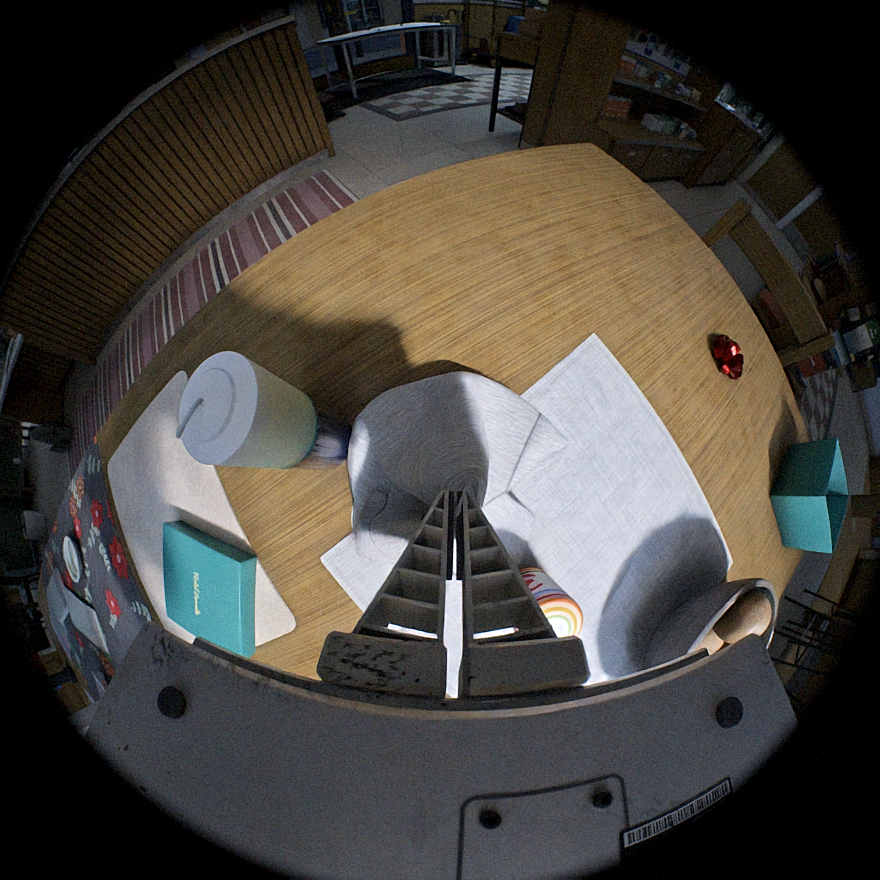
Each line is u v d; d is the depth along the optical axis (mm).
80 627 207
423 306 264
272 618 228
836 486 143
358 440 220
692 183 1132
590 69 436
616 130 711
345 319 265
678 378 248
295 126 891
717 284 264
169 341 275
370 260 274
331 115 1347
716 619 132
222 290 279
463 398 188
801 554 204
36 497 1066
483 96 1388
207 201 995
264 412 115
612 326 257
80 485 256
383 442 226
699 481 234
